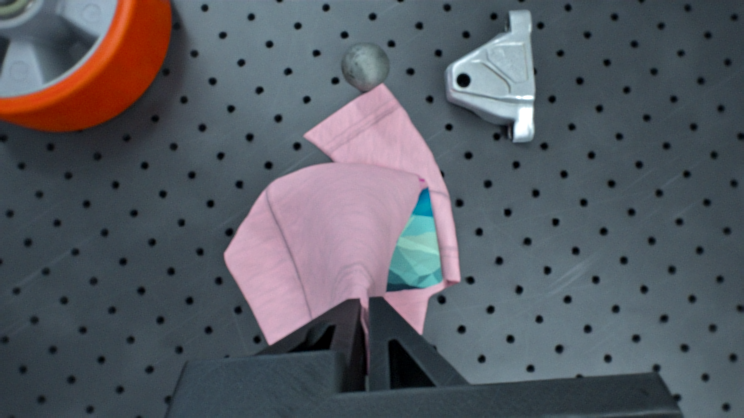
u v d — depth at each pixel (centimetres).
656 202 31.7
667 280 31.4
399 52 32.3
